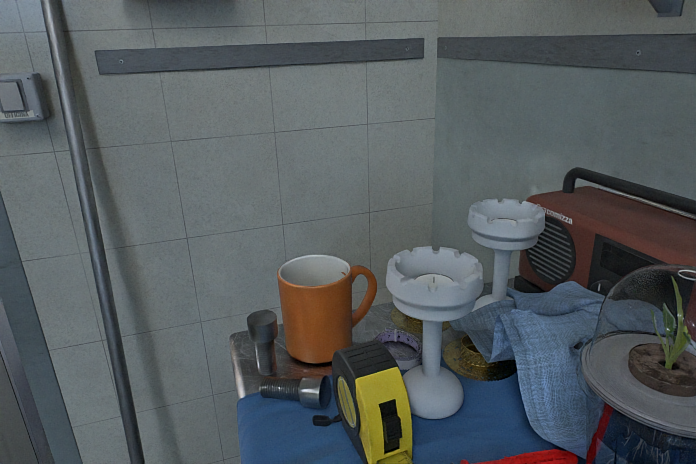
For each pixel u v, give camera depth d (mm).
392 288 413
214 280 1074
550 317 453
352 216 1125
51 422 1064
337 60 991
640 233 495
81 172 846
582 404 413
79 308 1003
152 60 889
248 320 498
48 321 993
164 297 1051
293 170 1045
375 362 404
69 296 989
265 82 968
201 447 1209
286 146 1023
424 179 1151
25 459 1219
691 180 554
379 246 1174
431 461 407
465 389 488
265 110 986
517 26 797
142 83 902
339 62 999
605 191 620
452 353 541
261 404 477
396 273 411
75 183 923
